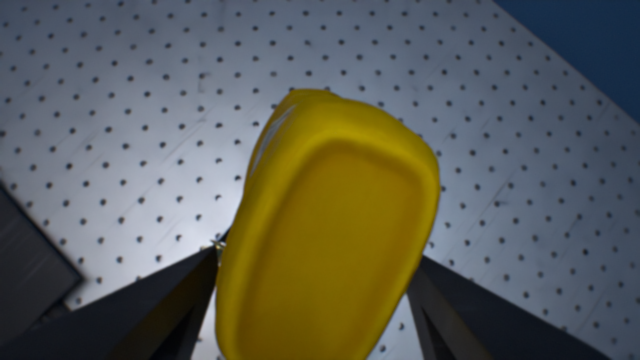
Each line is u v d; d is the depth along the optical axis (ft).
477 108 1.472
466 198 1.389
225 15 1.487
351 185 0.300
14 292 1.130
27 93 1.364
